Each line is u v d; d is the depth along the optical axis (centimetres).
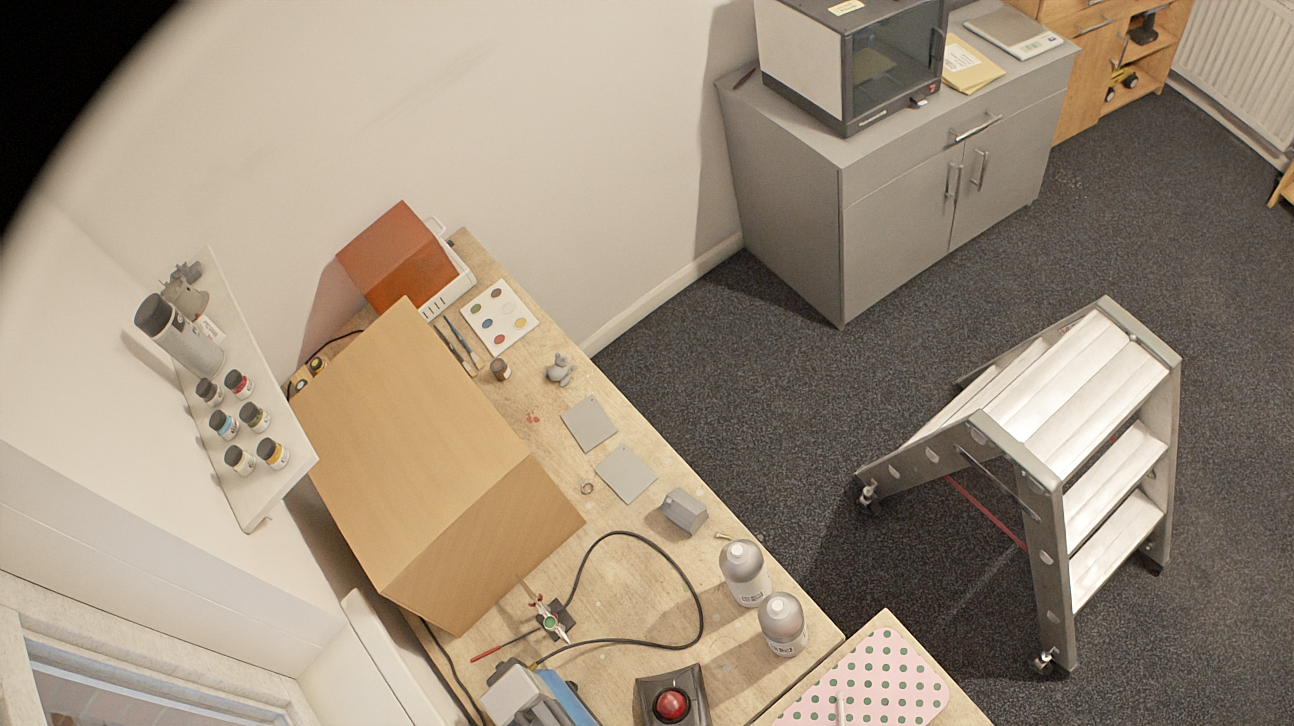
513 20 119.4
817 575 226.5
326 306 148.1
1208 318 240.6
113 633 70.6
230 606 91.5
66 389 60.6
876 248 208.0
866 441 232.8
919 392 235.3
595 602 143.1
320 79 99.7
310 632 110.9
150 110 75.0
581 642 136.4
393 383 118.6
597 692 140.5
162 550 74.1
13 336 50.5
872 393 235.3
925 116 168.7
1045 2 168.9
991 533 228.2
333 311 150.9
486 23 115.7
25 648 52.2
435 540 114.3
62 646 61.2
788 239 216.8
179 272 95.4
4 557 51.9
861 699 129.6
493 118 139.6
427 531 114.1
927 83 164.2
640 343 239.0
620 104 161.1
